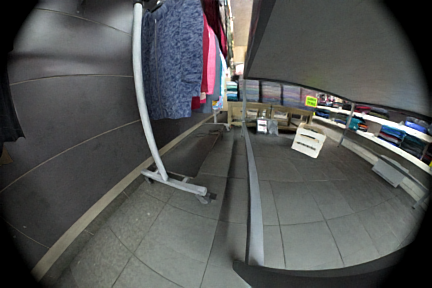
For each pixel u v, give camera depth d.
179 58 0.240
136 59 0.175
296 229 0.226
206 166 0.712
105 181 0.282
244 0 0.573
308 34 0.113
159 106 0.352
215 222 0.333
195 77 0.266
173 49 0.224
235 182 0.552
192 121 1.263
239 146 0.986
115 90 0.295
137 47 0.158
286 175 0.539
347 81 0.219
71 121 0.135
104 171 0.283
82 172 0.180
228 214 0.366
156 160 0.351
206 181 0.573
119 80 0.298
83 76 0.134
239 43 2.097
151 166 0.620
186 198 0.454
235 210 0.382
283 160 0.701
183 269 0.153
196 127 1.424
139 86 0.220
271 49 0.280
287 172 0.564
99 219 0.201
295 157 0.716
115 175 0.341
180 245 0.234
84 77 0.139
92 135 0.228
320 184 0.386
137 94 0.229
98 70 0.182
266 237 0.239
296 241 0.183
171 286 0.094
